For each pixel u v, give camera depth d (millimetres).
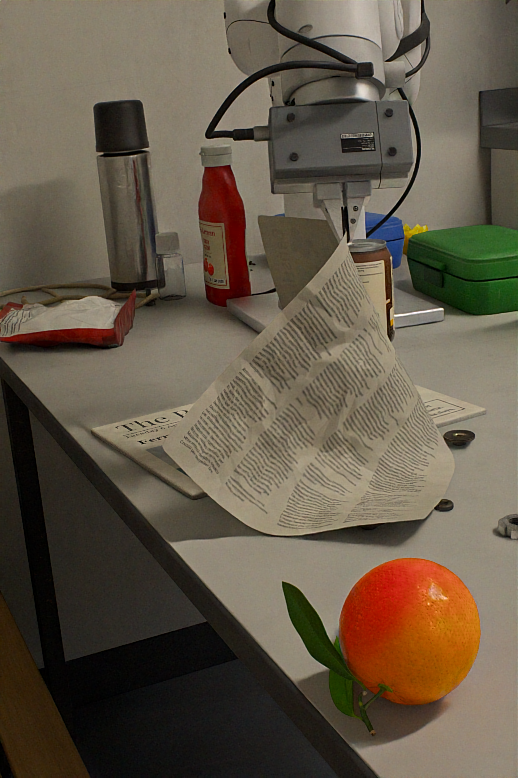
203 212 1414
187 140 1727
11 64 1591
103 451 934
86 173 1675
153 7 1655
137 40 1657
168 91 1696
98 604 1863
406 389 830
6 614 1300
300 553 718
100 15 1626
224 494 747
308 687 567
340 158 762
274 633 622
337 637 584
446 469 835
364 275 1135
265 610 648
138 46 1660
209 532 760
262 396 757
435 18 1853
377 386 804
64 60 1620
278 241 836
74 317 1262
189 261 1778
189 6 1677
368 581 537
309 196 1251
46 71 1614
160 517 791
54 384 1141
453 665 516
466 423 934
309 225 809
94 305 1311
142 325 1365
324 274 754
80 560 1829
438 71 1880
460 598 526
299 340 758
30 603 1811
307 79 766
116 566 1859
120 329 1270
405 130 767
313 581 679
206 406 734
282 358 756
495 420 936
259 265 1689
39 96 1618
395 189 1902
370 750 513
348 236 774
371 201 1888
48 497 1778
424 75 1871
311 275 837
